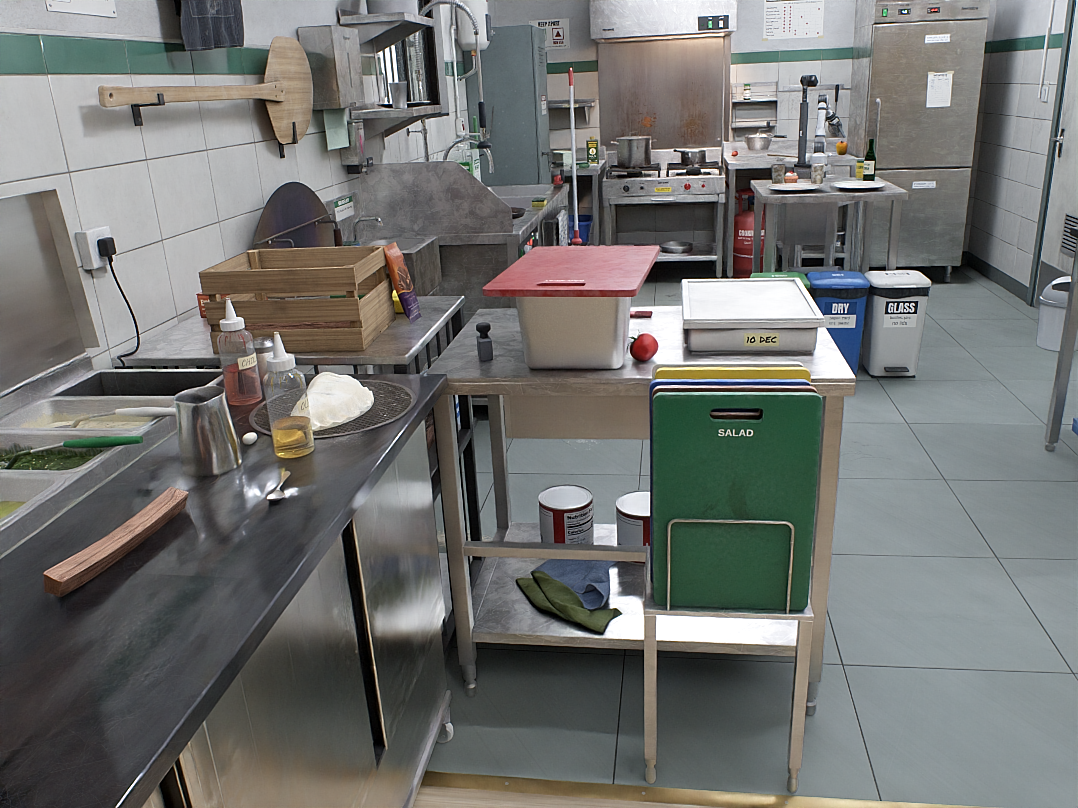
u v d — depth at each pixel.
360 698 1.412
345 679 1.347
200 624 0.997
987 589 2.488
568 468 3.432
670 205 6.732
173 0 2.258
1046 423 3.605
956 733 1.955
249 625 0.991
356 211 3.547
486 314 2.339
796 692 1.725
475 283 3.718
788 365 1.689
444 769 1.938
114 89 1.902
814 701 2.035
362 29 3.418
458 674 2.254
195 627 0.992
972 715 2.007
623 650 2.317
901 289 4.046
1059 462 3.248
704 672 2.211
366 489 1.353
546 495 2.435
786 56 6.232
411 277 3.282
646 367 1.840
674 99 6.446
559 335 1.813
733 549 1.649
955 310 5.340
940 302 5.538
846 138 6.370
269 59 2.644
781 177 4.651
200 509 1.282
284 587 1.068
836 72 6.221
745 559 1.653
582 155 6.668
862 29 5.798
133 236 2.092
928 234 5.862
